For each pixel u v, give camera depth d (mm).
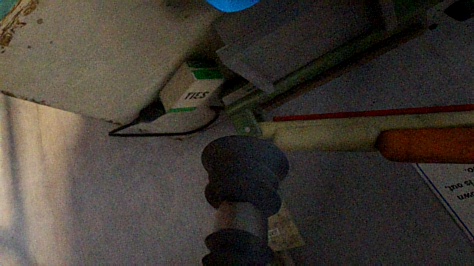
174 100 439
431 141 279
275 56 361
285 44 342
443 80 374
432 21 325
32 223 891
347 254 408
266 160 83
